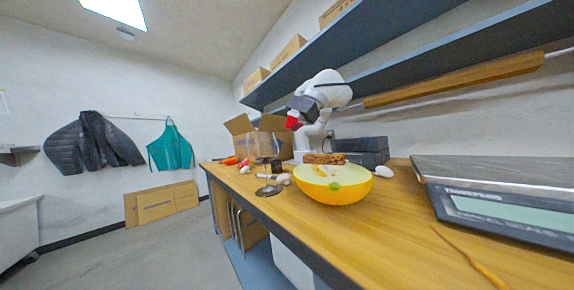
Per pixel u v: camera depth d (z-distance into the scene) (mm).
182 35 1221
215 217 966
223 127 2024
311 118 297
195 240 1006
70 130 1050
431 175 216
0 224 748
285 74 802
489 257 114
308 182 190
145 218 1297
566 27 292
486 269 101
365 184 174
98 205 1172
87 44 1192
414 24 503
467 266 108
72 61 1131
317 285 158
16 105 954
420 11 450
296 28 1000
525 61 287
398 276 105
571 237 109
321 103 281
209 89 1917
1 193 899
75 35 1140
